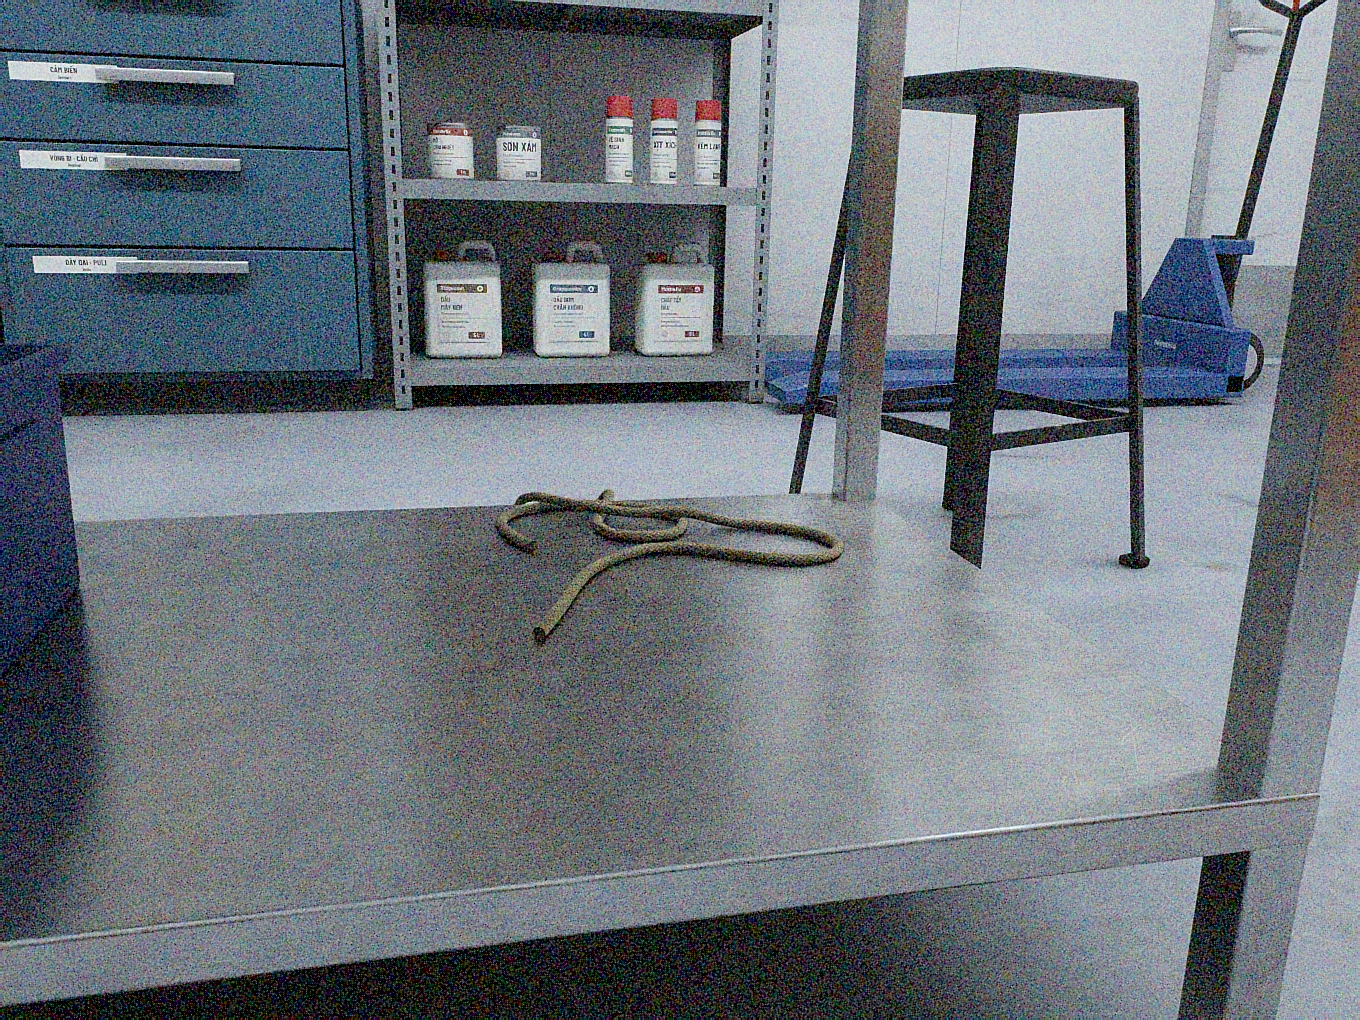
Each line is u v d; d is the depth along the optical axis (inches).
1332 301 20.49
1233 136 138.85
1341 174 20.18
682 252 124.45
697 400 113.35
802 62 122.11
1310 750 22.72
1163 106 132.95
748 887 20.40
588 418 102.78
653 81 119.09
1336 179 20.29
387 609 32.06
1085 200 133.77
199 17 90.95
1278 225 143.48
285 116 94.22
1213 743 25.06
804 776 23.22
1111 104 57.02
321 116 94.85
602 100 118.41
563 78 116.98
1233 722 23.47
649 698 26.70
